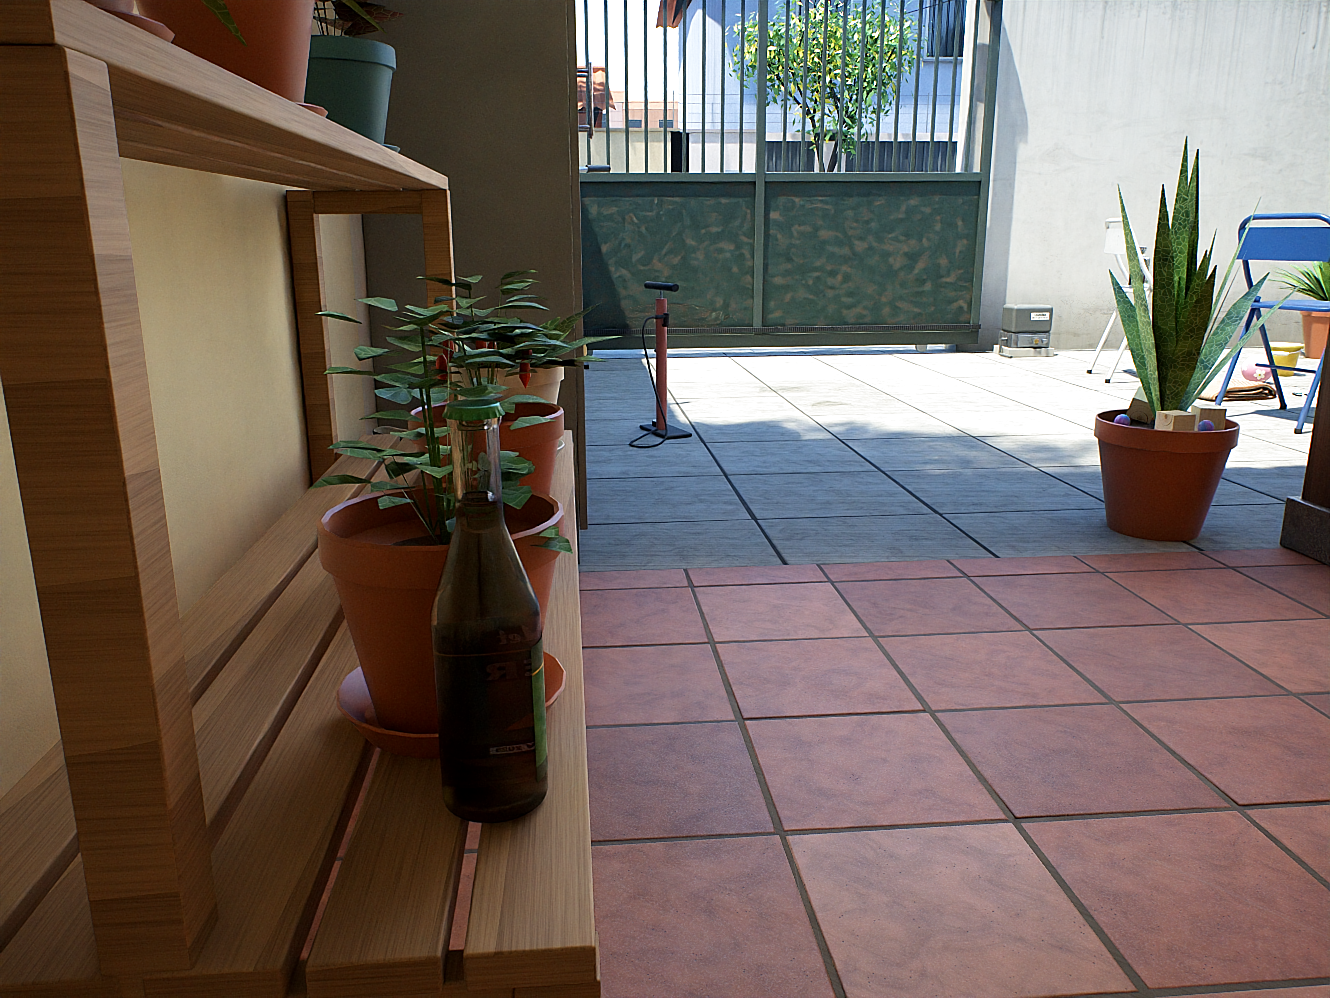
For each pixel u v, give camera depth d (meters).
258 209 1.368
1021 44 5.861
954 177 5.923
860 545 2.417
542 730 0.557
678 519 2.651
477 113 2.034
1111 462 2.458
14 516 0.747
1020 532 2.514
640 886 1.161
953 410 4.230
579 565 2.287
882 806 1.321
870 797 1.342
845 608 2.015
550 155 2.065
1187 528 2.420
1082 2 5.833
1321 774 1.389
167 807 0.423
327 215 1.769
